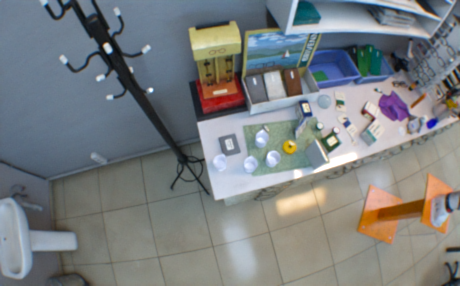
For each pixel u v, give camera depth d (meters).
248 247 1.638
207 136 1.032
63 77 0.790
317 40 0.823
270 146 1.007
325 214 1.704
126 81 0.598
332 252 1.597
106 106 1.107
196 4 0.695
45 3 0.267
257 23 0.852
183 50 0.908
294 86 1.008
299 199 1.751
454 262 1.384
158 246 1.643
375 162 1.836
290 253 1.612
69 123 1.119
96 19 0.376
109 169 1.854
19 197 1.268
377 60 1.106
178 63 0.979
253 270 1.577
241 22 0.831
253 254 1.619
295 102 1.006
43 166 1.495
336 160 0.985
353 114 1.064
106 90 0.989
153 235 1.674
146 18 0.690
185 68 1.026
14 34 0.455
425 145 1.881
